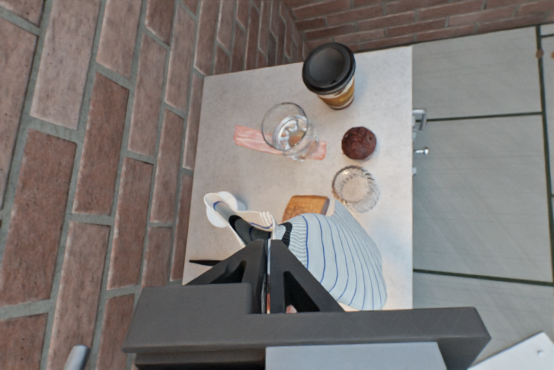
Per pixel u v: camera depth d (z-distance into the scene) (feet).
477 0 3.733
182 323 0.263
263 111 2.128
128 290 1.746
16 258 1.233
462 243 3.978
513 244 3.779
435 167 4.240
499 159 3.979
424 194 4.236
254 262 0.370
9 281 1.211
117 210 1.674
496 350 3.668
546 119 3.868
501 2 3.737
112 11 1.638
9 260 1.211
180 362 0.272
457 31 4.303
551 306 3.550
